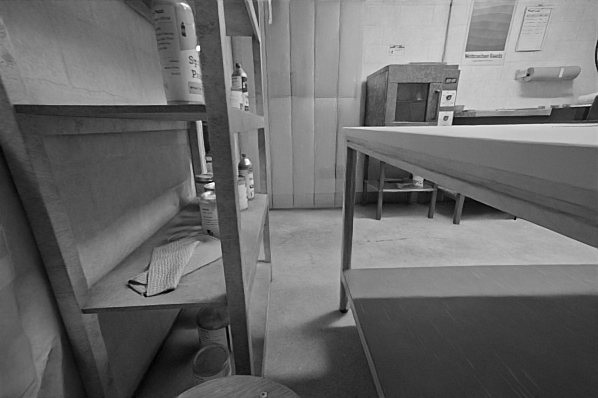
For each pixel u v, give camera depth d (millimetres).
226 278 513
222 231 483
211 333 833
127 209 743
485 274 1117
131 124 747
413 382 659
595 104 856
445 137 341
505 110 1980
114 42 713
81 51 597
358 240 2020
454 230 2181
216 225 791
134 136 789
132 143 778
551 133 335
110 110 415
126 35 769
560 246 1889
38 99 489
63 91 543
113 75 702
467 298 967
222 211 472
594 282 1063
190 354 886
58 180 523
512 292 1000
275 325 1180
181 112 423
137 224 791
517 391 640
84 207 586
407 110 2597
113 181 686
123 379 708
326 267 1650
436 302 948
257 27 1030
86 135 599
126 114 454
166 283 576
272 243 1989
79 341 536
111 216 674
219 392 438
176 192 1085
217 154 442
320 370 962
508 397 626
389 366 702
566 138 241
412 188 2389
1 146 419
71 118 539
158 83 954
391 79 2020
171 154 1047
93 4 643
